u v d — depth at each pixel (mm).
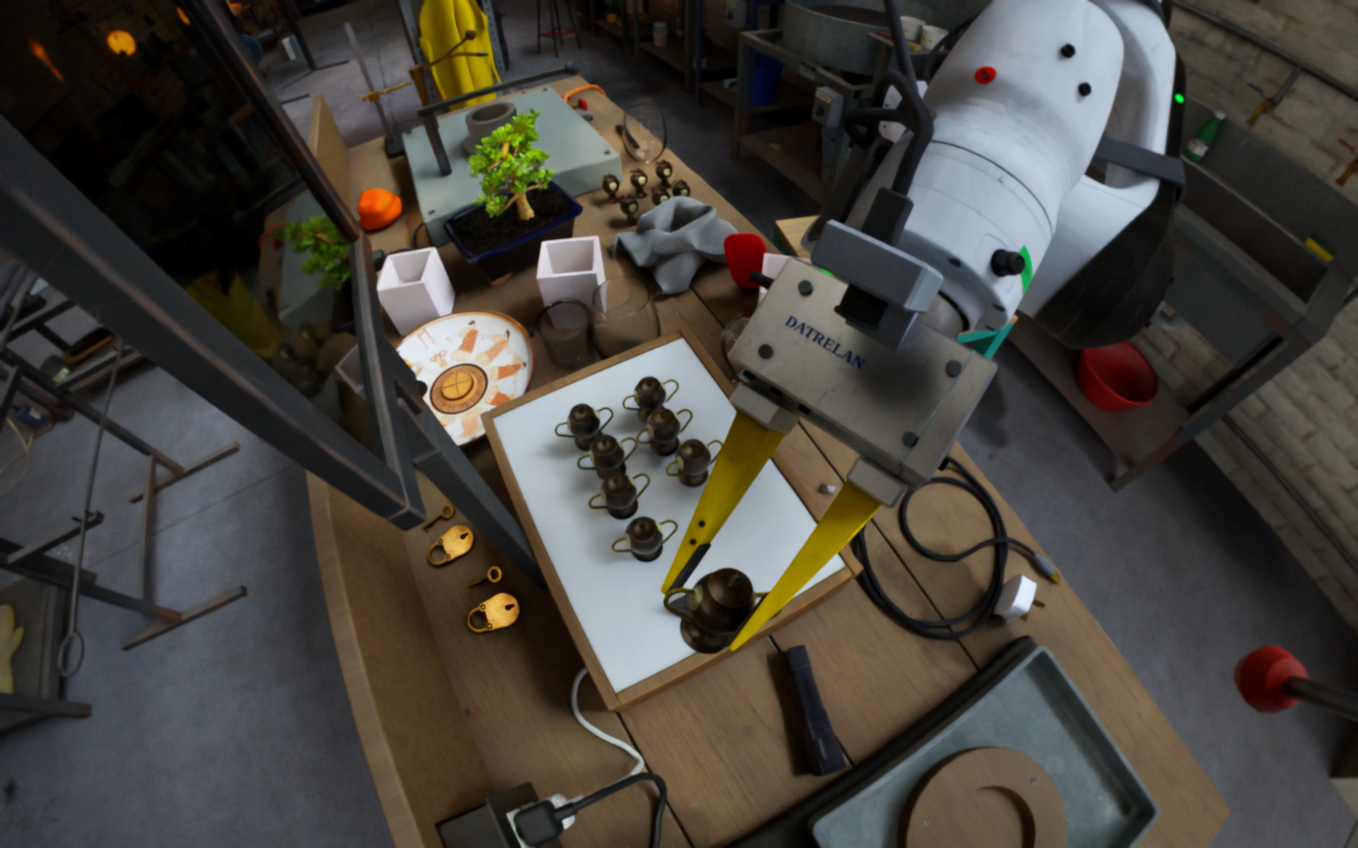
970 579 539
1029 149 173
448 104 773
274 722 1098
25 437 1577
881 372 196
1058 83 165
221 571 1326
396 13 4987
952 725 401
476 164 619
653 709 470
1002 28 175
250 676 1159
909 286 143
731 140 2680
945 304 197
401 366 242
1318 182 920
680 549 246
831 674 488
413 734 343
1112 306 230
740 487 244
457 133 976
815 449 633
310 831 954
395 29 4511
